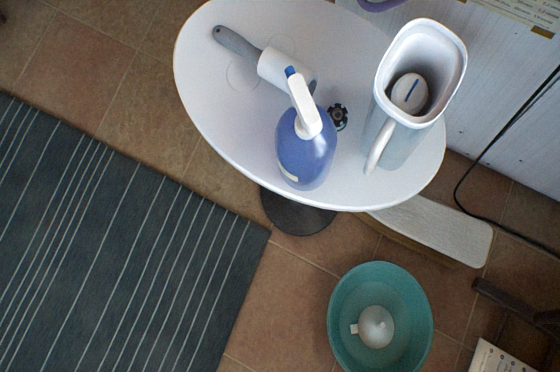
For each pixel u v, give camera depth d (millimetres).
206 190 1515
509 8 945
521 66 1065
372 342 1382
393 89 764
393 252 1460
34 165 1540
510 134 1301
